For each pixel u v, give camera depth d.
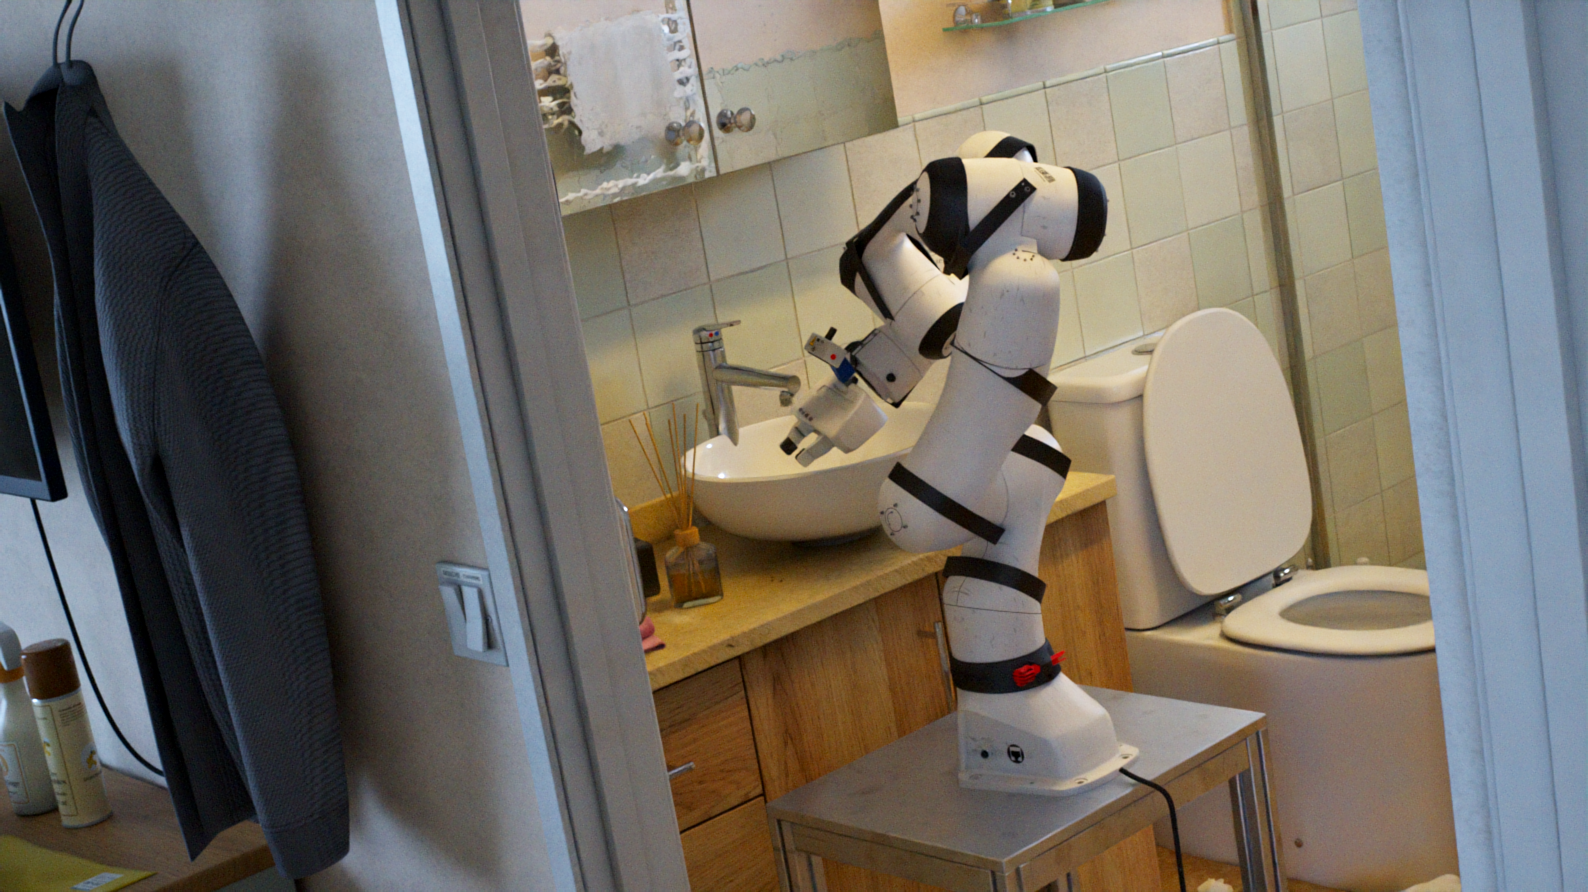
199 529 2.156
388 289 2.082
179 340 2.185
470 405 2.014
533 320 2.017
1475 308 1.173
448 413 2.061
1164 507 3.853
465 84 1.962
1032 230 2.675
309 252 2.169
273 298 2.243
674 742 2.969
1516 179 1.122
